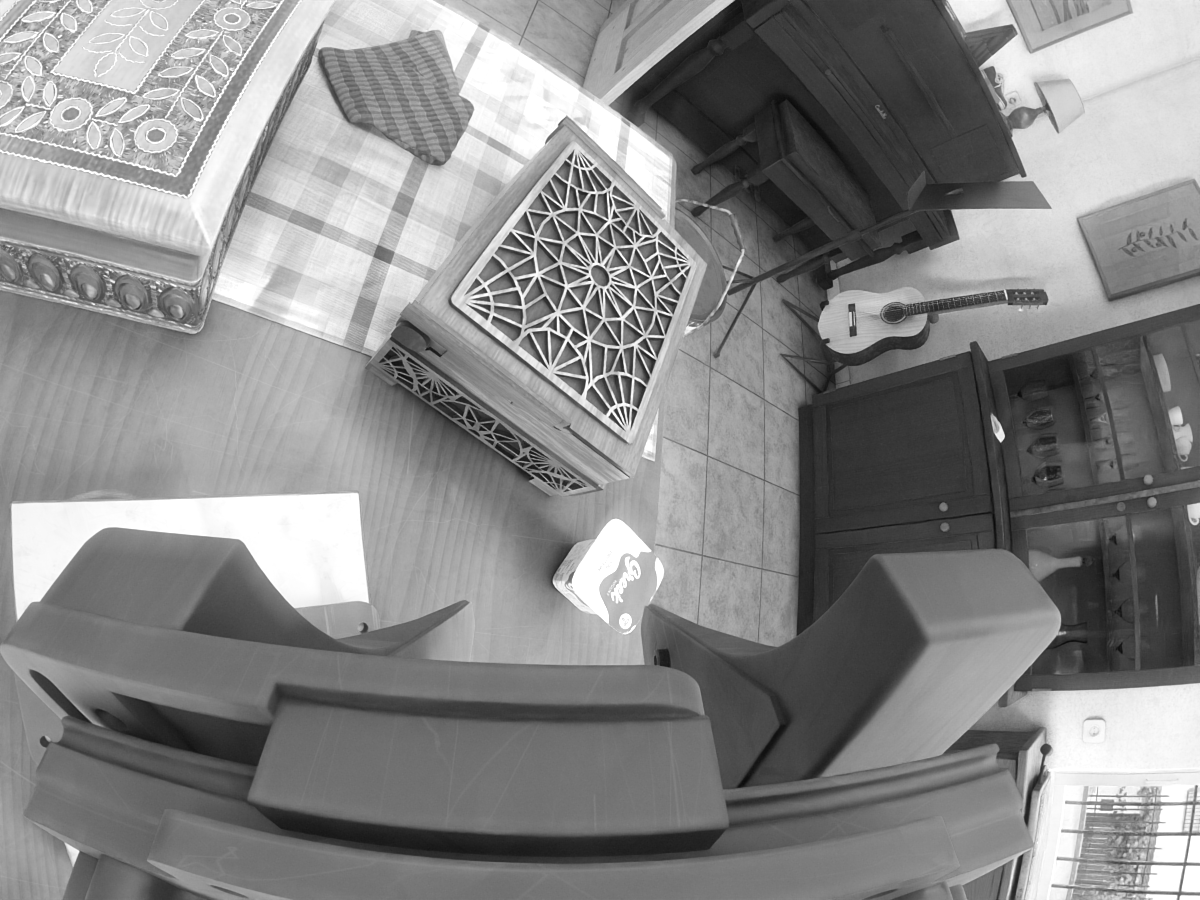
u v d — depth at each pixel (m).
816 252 1.475
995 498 1.459
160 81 0.154
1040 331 1.798
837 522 1.929
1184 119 1.250
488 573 0.354
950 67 1.510
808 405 2.339
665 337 0.365
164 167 0.156
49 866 0.144
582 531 0.411
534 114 0.459
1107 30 1.286
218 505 0.246
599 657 0.399
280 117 0.289
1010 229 1.964
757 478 1.966
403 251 0.351
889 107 1.770
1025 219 1.907
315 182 0.314
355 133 0.338
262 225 0.288
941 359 1.734
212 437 0.257
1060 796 1.349
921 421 1.755
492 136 0.421
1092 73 1.515
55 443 0.199
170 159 0.158
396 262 0.347
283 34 0.192
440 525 0.339
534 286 0.303
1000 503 1.443
